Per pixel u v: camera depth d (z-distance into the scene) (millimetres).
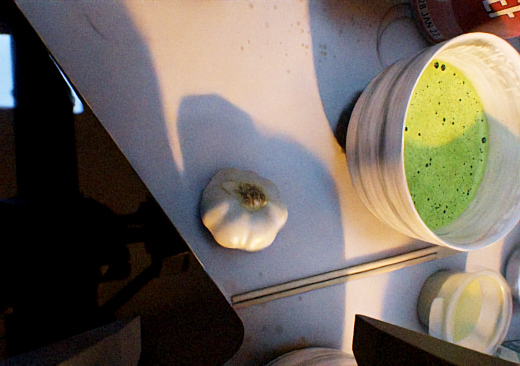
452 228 244
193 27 210
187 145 214
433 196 244
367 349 87
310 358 210
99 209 129
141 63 200
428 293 297
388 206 209
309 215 254
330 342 271
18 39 115
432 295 293
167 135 209
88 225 128
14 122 116
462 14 245
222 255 229
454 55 227
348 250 271
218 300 151
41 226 122
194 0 209
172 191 212
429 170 241
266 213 199
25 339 122
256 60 228
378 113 201
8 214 117
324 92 251
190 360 148
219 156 223
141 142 203
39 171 120
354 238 272
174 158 211
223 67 219
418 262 297
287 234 248
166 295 141
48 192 122
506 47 214
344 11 253
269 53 231
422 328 311
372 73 267
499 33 244
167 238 140
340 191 263
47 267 123
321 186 256
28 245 121
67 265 126
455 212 255
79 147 125
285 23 234
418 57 199
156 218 137
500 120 252
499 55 220
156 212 137
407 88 187
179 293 143
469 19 244
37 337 124
